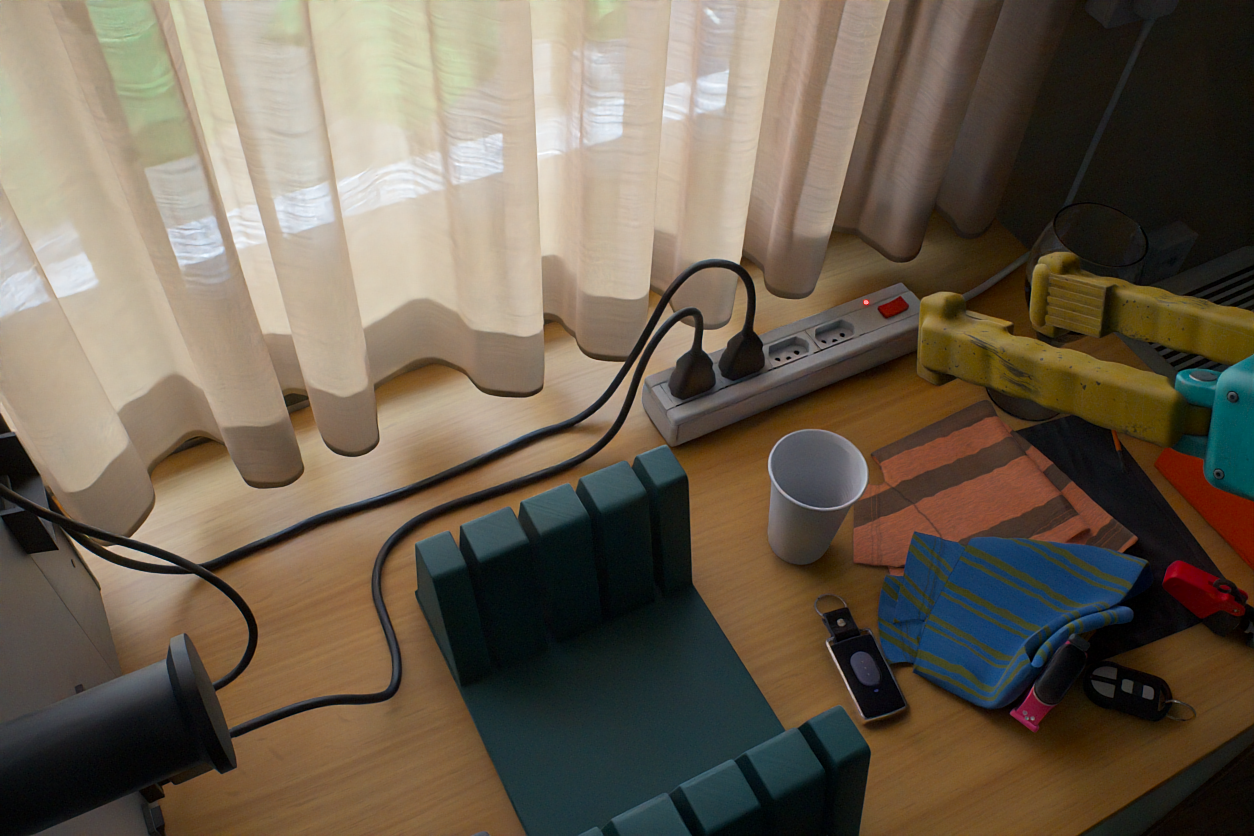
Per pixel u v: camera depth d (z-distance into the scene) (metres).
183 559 0.603
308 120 0.598
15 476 0.615
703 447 0.901
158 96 0.544
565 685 0.754
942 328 0.470
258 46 0.561
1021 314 1.010
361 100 0.686
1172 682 0.786
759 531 0.853
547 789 0.709
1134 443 0.921
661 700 0.750
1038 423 0.930
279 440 0.767
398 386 0.927
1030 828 0.717
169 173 0.580
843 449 0.796
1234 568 0.848
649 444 0.900
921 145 0.889
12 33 0.561
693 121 0.771
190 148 0.577
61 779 0.292
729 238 0.842
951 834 0.713
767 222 0.927
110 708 0.300
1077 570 0.816
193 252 0.626
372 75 0.682
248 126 0.602
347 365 0.749
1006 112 0.900
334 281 0.690
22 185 0.610
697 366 0.860
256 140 0.609
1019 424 0.929
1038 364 0.436
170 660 0.307
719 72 0.732
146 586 0.801
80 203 0.648
